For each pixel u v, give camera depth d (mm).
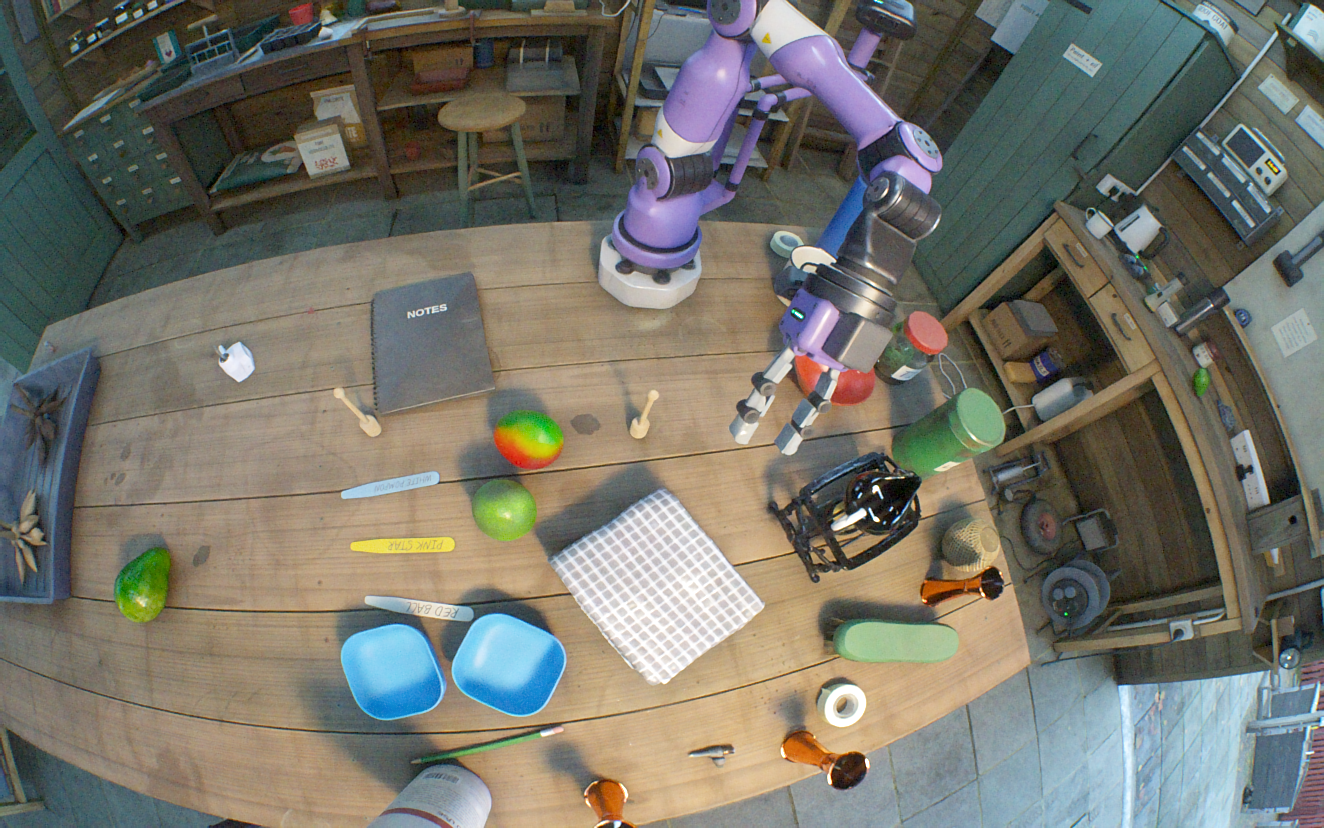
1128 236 1120
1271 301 670
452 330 571
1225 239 807
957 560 521
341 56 1020
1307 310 526
